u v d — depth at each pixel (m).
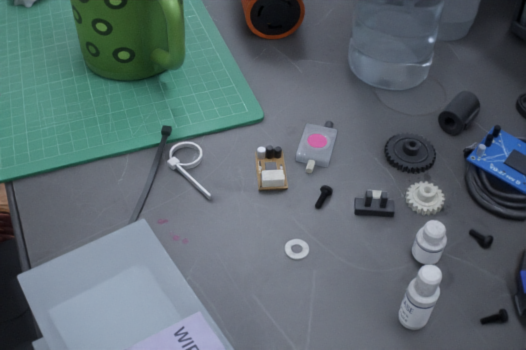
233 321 0.310
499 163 0.373
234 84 0.445
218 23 0.508
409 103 0.434
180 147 0.401
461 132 0.412
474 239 0.346
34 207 0.365
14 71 0.460
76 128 0.412
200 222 0.358
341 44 0.486
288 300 0.319
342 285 0.326
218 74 0.454
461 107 0.403
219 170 0.388
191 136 0.408
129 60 0.432
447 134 0.411
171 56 0.402
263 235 0.351
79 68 0.461
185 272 0.333
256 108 0.426
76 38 0.491
